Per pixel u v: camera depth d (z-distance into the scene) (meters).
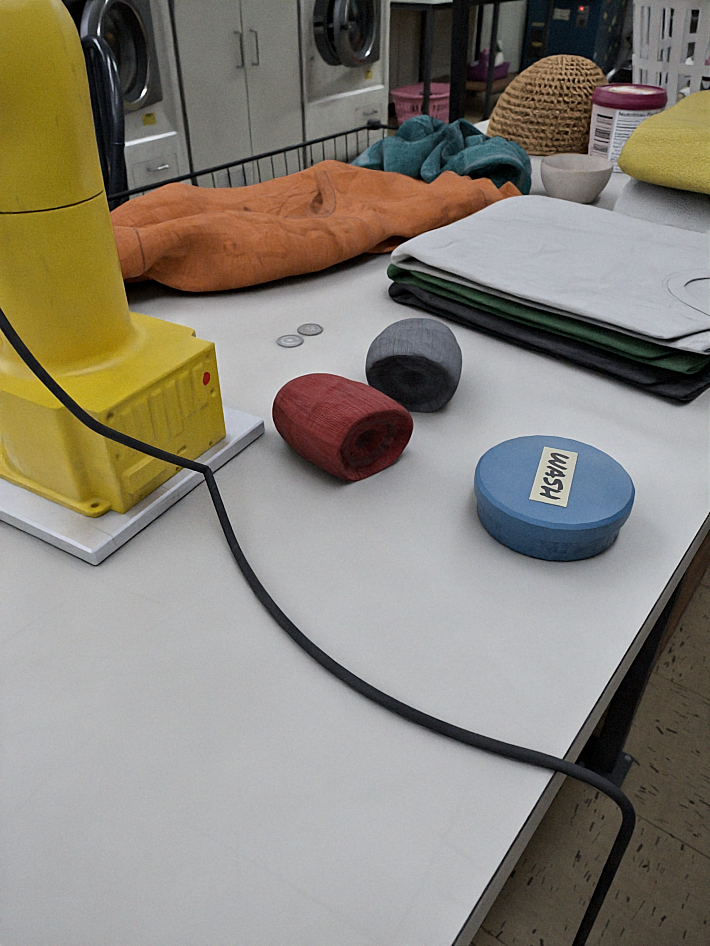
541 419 0.576
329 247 0.796
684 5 1.129
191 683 0.373
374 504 0.490
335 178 0.930
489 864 0.300
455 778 0.330
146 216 0.830
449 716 0.357
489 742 0.338
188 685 0.372
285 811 0.318
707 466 0.525
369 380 0.569
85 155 0.402
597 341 0.623
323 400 0.492
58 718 0.356
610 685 0.379
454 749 0.342
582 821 1.198
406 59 5.759
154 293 0.779
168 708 0.360
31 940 0.277
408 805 0.320
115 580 0.432
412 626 0.403
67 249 0.413
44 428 0.435
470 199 0.907
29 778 0.331
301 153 3.448
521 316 0.661
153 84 2.647
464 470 0.521
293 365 0.648
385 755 0.340
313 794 0.324
